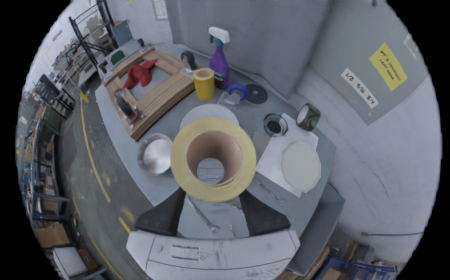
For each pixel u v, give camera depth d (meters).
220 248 0.068
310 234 0.638
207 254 0.063
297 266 0.481
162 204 0.105
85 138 1.202
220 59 0.387
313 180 0.403
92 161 1.103
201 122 0.115
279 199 0.376
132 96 0.456
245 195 0.133
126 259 0.731
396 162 0.192
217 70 0.427
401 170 0.167
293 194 0.389
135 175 0.368
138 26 0.660
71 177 0.920
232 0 0.219
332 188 0.604
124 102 0.310
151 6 0.392
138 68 0.464
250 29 0.288
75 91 1.626
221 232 0.332
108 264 0.595
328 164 0.440
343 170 0.524
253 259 0.060
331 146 0.474
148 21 0.552
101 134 1.263
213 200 0.095
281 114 0.505
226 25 0.325
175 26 0.444
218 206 0.362
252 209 0.111
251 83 0.559
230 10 0.260
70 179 0.901
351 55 0.176
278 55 0.323
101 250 0.661
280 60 0.330
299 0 0.122
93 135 1.240
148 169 0.370
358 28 0.093
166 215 0.092
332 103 0.362
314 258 0.442
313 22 0.156
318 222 0.662
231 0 0.220
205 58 0.619
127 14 0.523
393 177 0.221
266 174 0.408
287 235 0.078
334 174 0.606
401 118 0.121
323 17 0.127
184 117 0.440
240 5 0.224
